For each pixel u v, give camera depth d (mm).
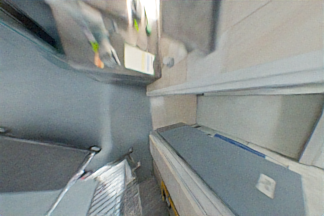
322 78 186
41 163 912
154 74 887
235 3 301
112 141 1521
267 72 250
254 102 1511
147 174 2143
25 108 941
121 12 614
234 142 1582
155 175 2091
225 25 337
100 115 1344
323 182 899
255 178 755
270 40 244
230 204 579
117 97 1430
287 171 817
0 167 774
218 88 394
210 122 2389
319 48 186
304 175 981
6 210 1004
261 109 1444
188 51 505
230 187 685
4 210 996
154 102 1852
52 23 933
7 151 779
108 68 663
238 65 318
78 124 1217
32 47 893
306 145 1079
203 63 450
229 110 1900
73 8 297
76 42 545
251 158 994
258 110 1479
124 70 727
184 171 888
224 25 340
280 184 700
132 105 1597
